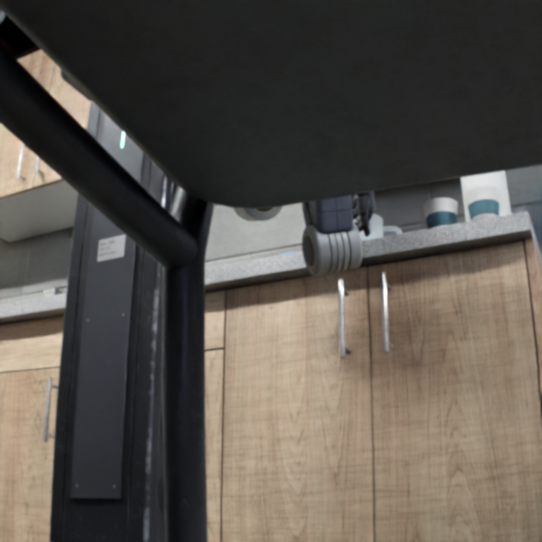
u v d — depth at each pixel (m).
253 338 1.664
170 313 0.354
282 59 0.269
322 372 1.564
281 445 1.544
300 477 1.500
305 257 1.347
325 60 0.269
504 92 0.279
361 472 1.449
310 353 1.591
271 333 1.649
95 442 0.904
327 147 0.319
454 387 1.429
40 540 1.722
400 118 0.298
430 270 1.538
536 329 1.395
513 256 1.468
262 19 0.250
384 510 1.400
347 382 1.531
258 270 1.673
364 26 0.251
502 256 1.478
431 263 1.542
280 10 0.246
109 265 0.994
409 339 1.506
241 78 0.280
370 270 1.599
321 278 1.643
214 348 1.699
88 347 0.961
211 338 1.712
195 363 0.350
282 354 1.619
